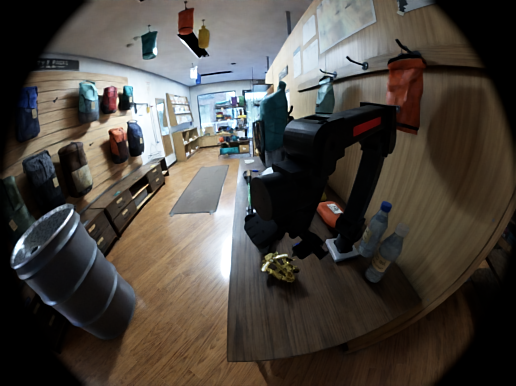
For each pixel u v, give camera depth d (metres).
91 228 1.044
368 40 0.342
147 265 1.212
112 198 1.452
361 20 0.312
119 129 1.653
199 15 1.000
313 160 0.186
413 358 0.344
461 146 0.163
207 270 1.227
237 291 0.388
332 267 0.436
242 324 0.305
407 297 0.281
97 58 0.953
